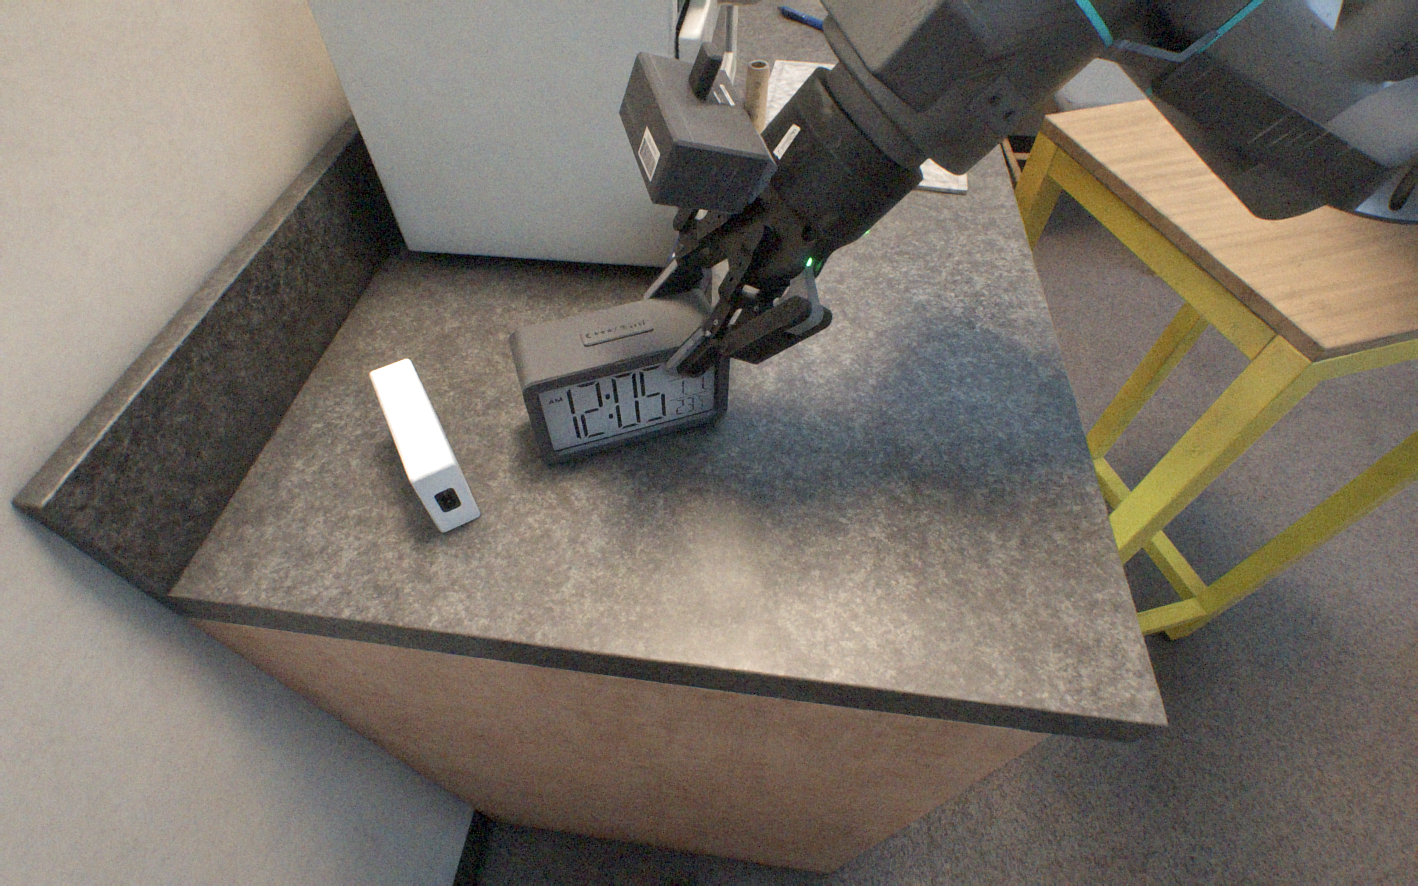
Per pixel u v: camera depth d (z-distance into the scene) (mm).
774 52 840
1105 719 348
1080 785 1096
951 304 544
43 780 353
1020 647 370
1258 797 1077
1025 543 410
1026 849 1043
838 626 380
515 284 573
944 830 1061
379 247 587
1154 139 682
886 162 303
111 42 353
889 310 541
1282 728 1140
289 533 427
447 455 387
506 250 568
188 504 410
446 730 591
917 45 242
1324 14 268
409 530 426
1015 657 367
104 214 359
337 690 531
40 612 345
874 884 1020
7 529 326
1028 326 526
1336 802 1068
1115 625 376
